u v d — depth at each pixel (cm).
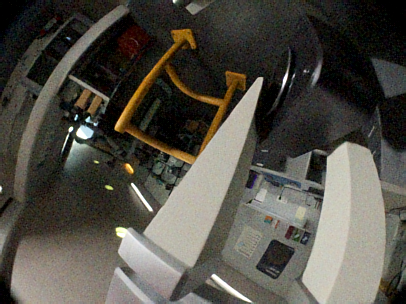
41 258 32.0
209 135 121.4
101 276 61.4
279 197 159.8
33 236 39.3
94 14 68.6
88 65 90.3
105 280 60.2
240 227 182.0
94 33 61.3
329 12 26.1
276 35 65.8
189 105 249.7
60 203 102.3
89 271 58.0
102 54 112.5
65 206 105.5
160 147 122.5
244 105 5.4
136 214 205.6
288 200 155.3
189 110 272.5
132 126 93.7
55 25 56.0
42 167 86.9
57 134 110.7
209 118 270.4
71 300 24.5
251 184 170.7
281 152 6.3
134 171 504.4
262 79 6.2
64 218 88.7
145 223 192.3
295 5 36.2
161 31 97.7
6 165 49.0
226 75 129.0
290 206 150.4
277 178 138.4
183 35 95.3
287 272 113.0
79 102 78.5
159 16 78.8
